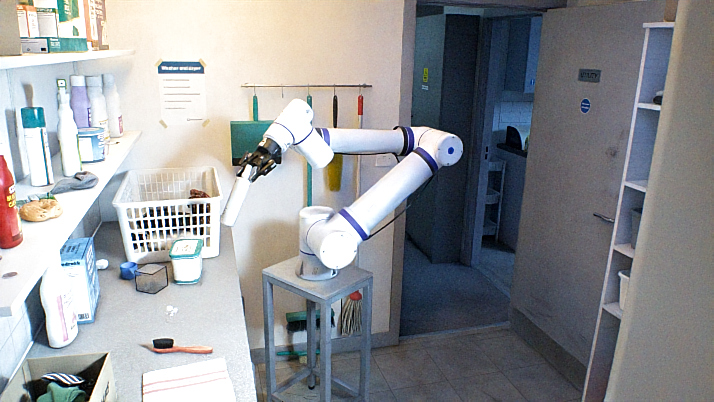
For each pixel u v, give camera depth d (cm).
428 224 434.6
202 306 169.0
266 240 274.5
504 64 470.1
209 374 132.6
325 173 273.2
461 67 395.1
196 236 202.7
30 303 145.6
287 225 275.4
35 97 162.2
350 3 252.0
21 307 138.6
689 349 22.4
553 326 292.5
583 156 261.0
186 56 237.9
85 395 109.4
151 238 197.4
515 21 451.8
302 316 283.3
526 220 313.2
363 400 245.1
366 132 213.9
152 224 209.3
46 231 105.9
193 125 247.5
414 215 464.0
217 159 255.3
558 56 274.9
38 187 138.4
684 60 21.9
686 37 21.7
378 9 256.6
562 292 283.3
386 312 308.5
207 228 240.5
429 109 419.2
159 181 250.4
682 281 22.6
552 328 293.5
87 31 175.8
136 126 240.3
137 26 228.5
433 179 419.6
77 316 154.4
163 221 196.6
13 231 96.1
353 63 260.8
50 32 136.0
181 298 173.9
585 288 264.9
